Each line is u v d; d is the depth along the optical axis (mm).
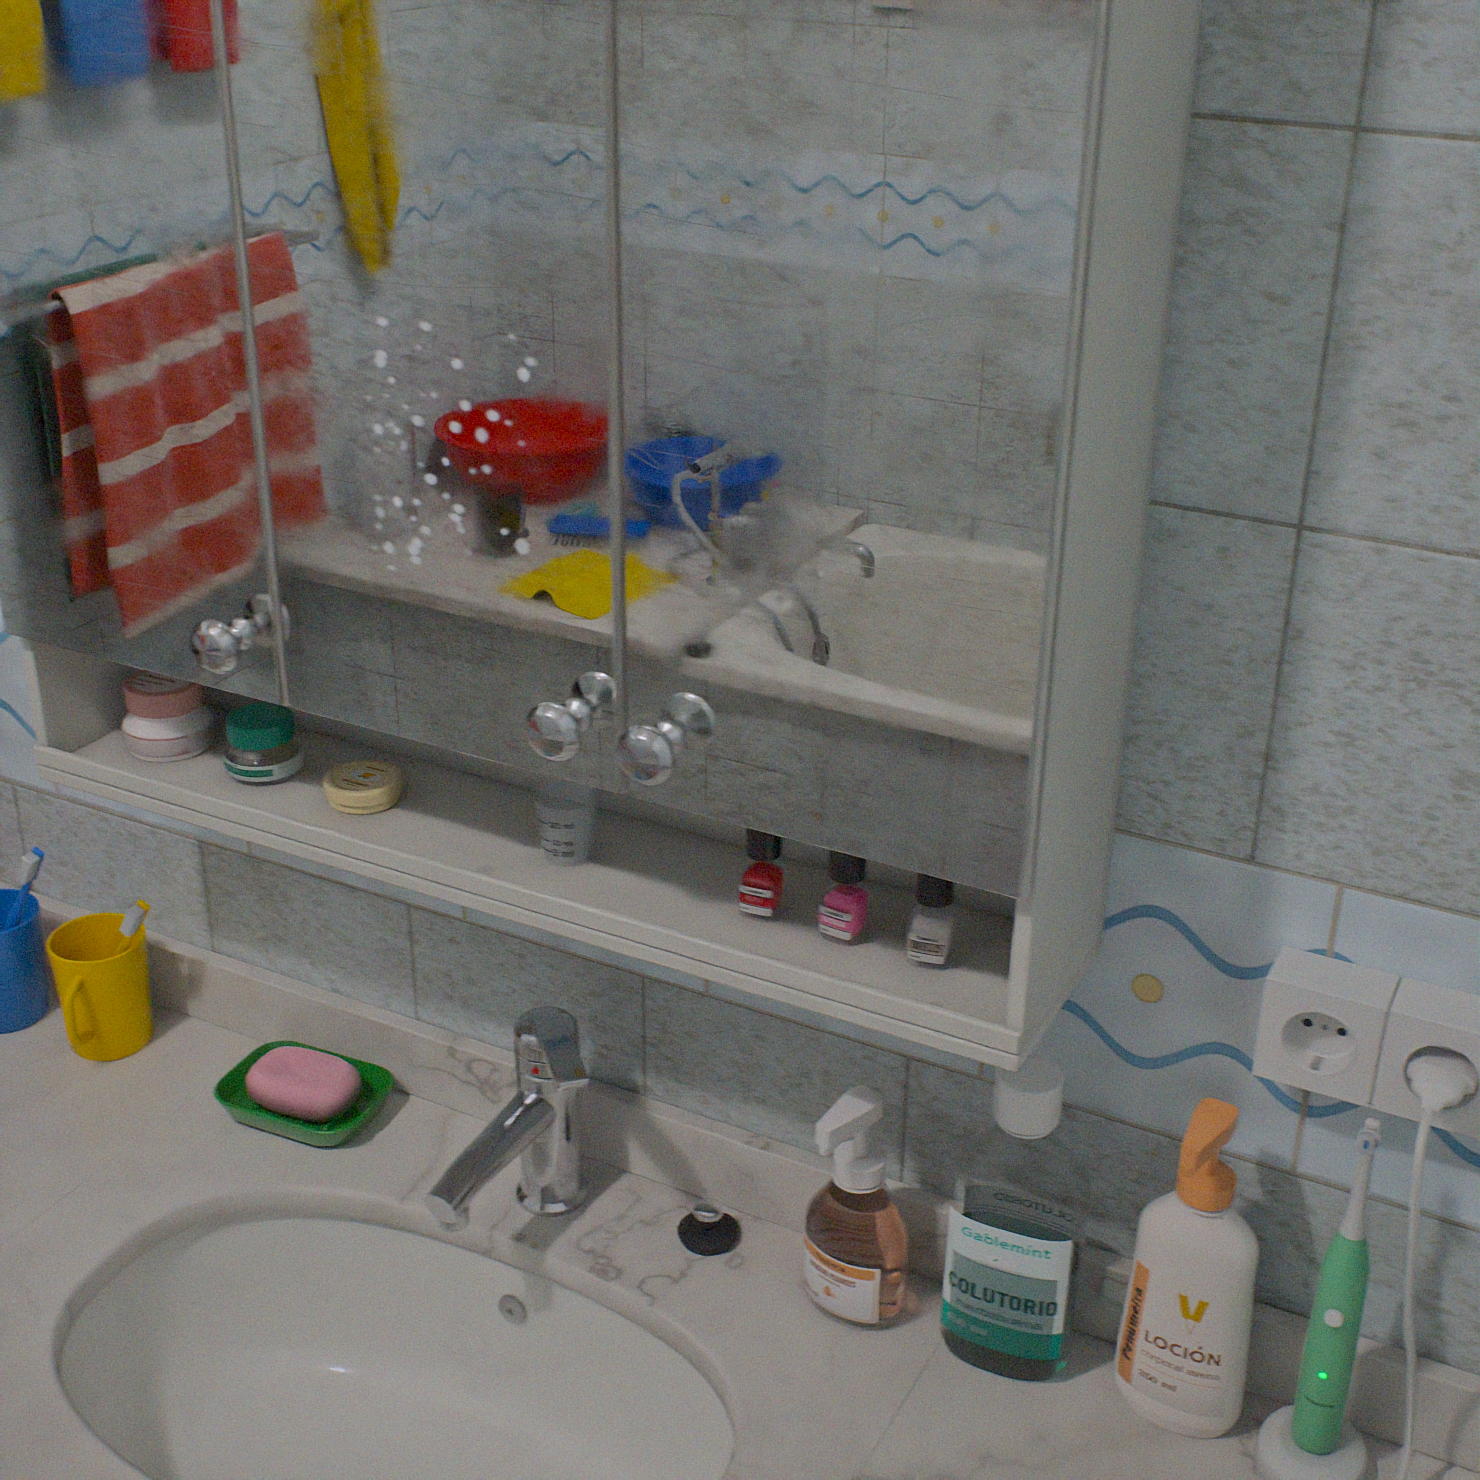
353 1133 1433
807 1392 1223
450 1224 1264
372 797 1284
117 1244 1342
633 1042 1387
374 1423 1400
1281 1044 1095
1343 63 922
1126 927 1159
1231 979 1139
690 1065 1369
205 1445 1376
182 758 1358
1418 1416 1174
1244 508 1027
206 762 1357
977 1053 1064
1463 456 965
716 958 1126
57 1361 1245
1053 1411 1211
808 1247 1272
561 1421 1377
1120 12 834
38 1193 1387
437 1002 1467
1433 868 1054
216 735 1396
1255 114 949
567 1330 1358
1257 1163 1179
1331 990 1072
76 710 1362
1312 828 1079
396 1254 1408
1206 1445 1188
